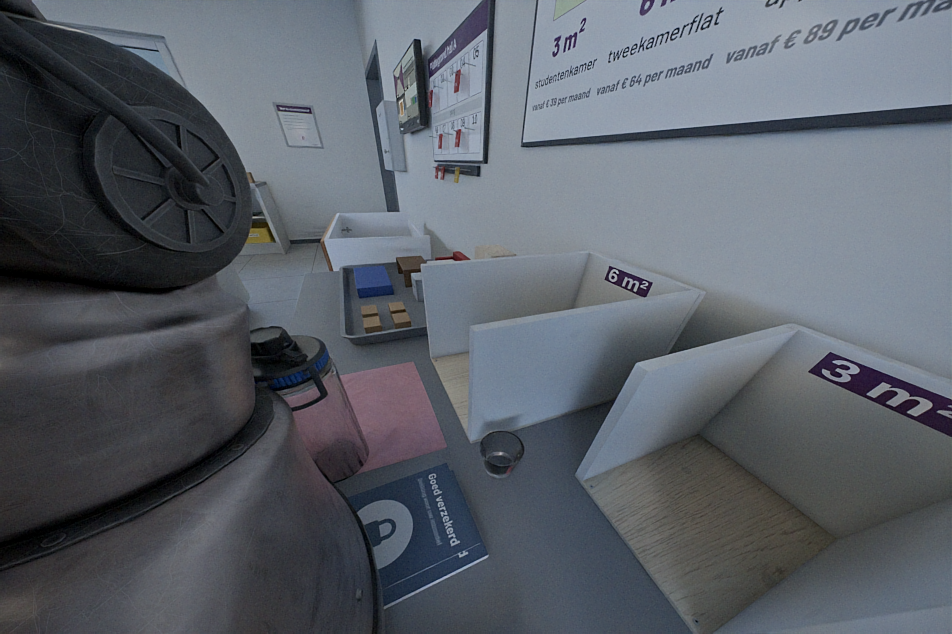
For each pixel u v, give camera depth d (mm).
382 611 229
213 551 111
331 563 159
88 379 100
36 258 90
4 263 92
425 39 1234
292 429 182
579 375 394
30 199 80
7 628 82
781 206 335
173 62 2565
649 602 261
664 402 284
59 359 94
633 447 343
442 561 274
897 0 234
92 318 104
